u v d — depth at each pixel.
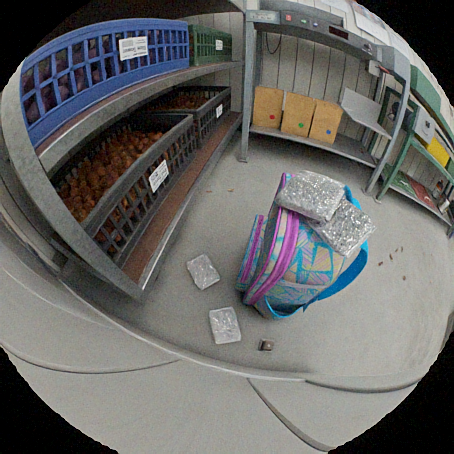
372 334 0.470
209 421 0.065
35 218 0.445
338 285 0.428
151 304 0.612
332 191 0.313
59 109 0.173
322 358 0.460
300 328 0.549
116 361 0.124
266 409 0.102
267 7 0.404
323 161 1.194
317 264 0.314
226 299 0.634
